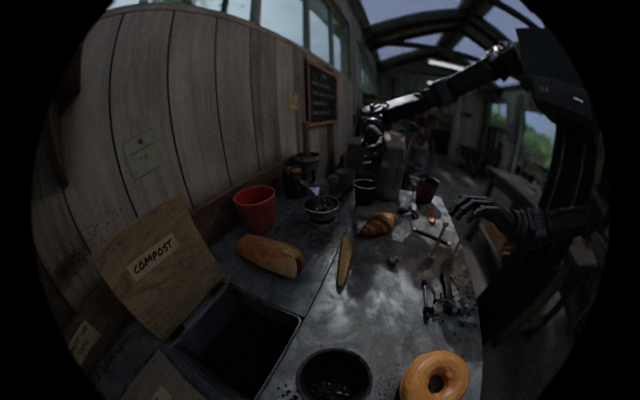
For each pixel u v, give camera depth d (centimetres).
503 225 19.8
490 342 57.6
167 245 20.8
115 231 17.9
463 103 355.5
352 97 163.2
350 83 148.6
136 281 14.8
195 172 35.9
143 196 23.9
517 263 33.6
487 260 123.2
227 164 45.3
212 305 25.2
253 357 23.0
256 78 46.0
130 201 21.8
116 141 15.7
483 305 46.5
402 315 23.5
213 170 41.0
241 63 38.3
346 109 148.6
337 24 128.6
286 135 70.3
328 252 37.6
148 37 11.3
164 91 22.1
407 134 460.9
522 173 338.4
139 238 16.6
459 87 36.5
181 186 32.8
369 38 193.9
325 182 71.9
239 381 17.8
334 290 29.1
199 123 33.4
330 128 118.0
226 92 37.7
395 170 50.6
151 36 11.8
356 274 32.0
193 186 36.0
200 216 35.5
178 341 17.2
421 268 31.7
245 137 49.4
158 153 25.4
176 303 20.2
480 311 47.2
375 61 319.5
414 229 42.4
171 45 17.7
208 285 26.7
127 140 18.0
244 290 28.7
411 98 46.1
